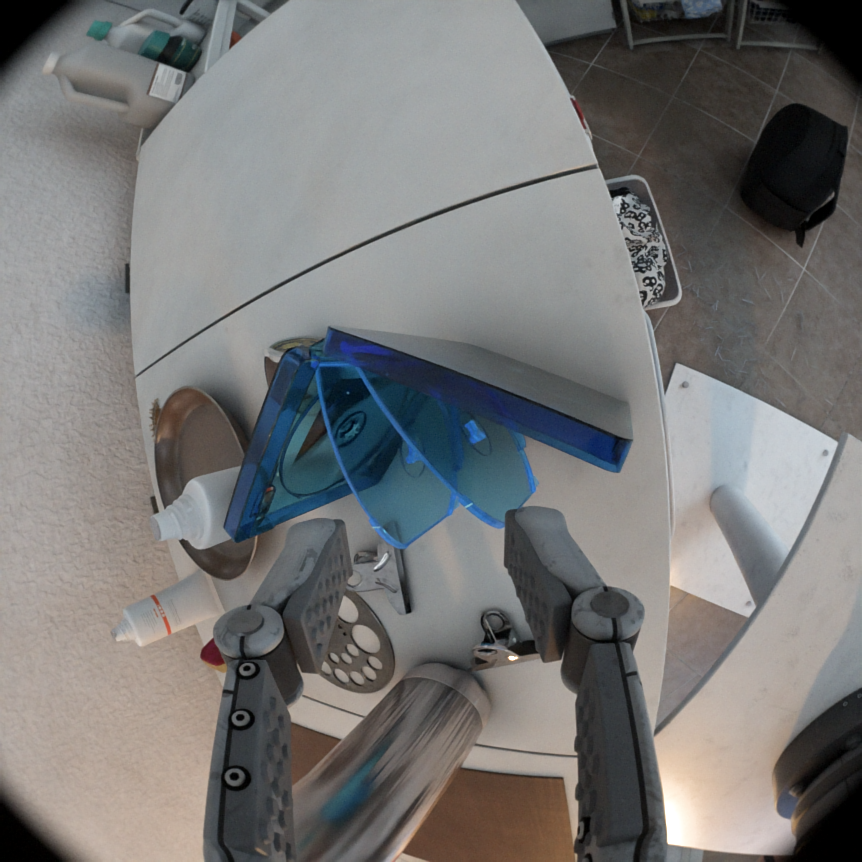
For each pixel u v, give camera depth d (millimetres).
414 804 166
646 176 960
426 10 210
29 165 338
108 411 532
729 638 1007
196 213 371
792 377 848
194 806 453
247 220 329
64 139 387
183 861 356
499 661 252
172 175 398
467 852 329
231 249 343
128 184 542
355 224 273
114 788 340
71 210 442
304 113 282
